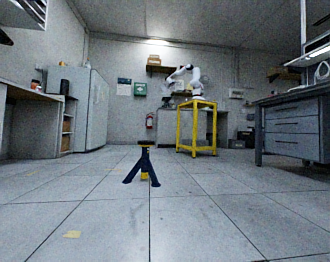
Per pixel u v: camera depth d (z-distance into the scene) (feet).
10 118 3.807
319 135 2.525
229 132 9.290
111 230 1.221
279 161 4.456
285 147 3.123
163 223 1.332
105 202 1.683
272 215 1.509
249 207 1.659
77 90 4.955
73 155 4.521
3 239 1.092
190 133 7.173
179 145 5.596
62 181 2.304
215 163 3.927
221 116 8.275
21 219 1.333
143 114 8.509
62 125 4.158
